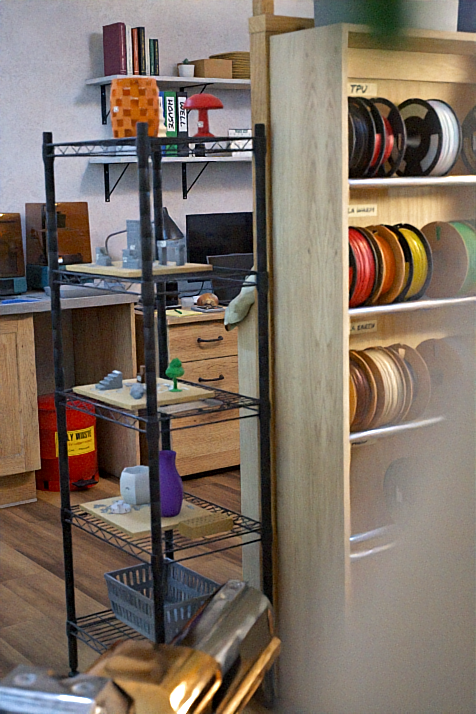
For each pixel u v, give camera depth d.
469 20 2.696
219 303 5.100
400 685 0.113
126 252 2.671
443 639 0.109
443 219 2.981
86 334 5.079
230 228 5.444
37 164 5.006
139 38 4.995
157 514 2.522
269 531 2.716
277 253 2.643
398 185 2.613
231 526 2.707
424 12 0.142
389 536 0.122
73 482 4.754
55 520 4.373
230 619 2.363
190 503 2.893
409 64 0.142
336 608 0.130
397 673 0.114
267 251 2.658
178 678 1.991
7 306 4.347
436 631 0.110
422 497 0.115
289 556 2.744
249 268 5.273
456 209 3.005
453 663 0.107
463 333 0.108
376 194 2.831
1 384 4.418
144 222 2.410
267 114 2.601
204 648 2.241
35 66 4.941
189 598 2.999
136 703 1.945
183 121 5.094
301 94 2.502
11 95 4.893
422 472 0.115
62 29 4.994
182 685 1.978
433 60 0.144
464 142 2.991
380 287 2.582
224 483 4.845
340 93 2.394
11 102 4.898
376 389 2.643
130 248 2.820
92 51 5.093
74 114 5.080
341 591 0.130
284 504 2.736
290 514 2.721
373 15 0.138
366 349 2.751
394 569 0.119
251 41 2.615
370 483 2.947
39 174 5.017
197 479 4.919
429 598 0.112
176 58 5.353
